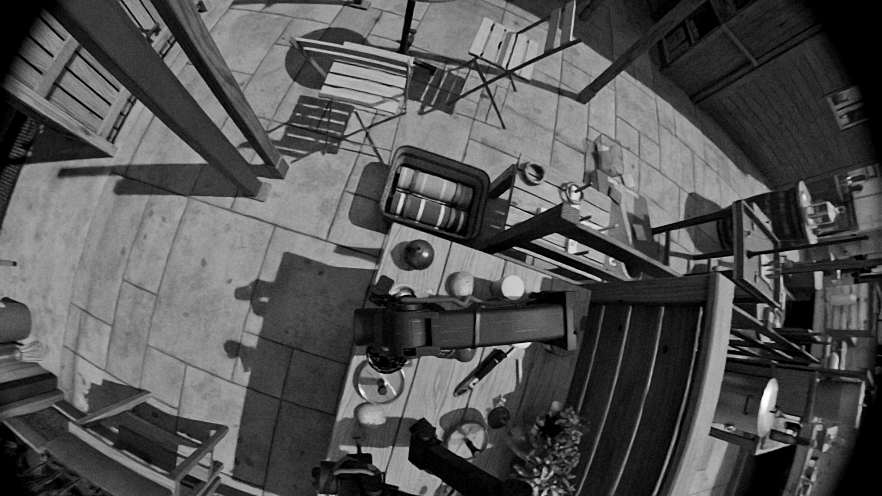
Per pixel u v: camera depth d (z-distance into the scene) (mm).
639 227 1729
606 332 885
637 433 624
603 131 1989
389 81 1159
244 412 1304
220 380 1294
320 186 1511
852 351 1689
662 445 538
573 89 1981
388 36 1694
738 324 1066
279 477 1296
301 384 1388
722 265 2227
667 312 669
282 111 1503
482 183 1519
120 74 419
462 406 747
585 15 2080
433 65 1733
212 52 587
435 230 1365
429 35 1758
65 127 815
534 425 696
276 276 1420
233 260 1377
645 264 776
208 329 1310
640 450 592
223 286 1351
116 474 615
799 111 1639
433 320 372
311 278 1456
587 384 887
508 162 1762
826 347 1567
